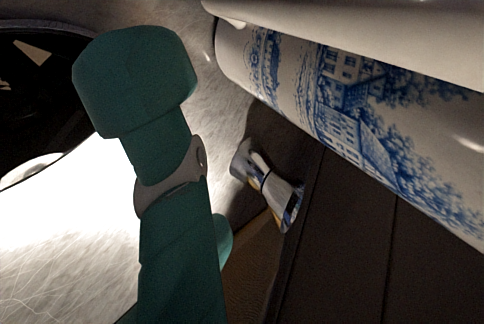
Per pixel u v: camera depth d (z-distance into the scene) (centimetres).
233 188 21.3
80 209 11.1
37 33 7.7
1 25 7.2
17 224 9.3
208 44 16.8
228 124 19.7
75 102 8.7
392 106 7.3
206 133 17.6
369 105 7.8
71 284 11.1
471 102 6.0
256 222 24.8
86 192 11.3
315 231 33.7
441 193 6.5
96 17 10.8
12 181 7.5
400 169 7.3
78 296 11.4
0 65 7.0
